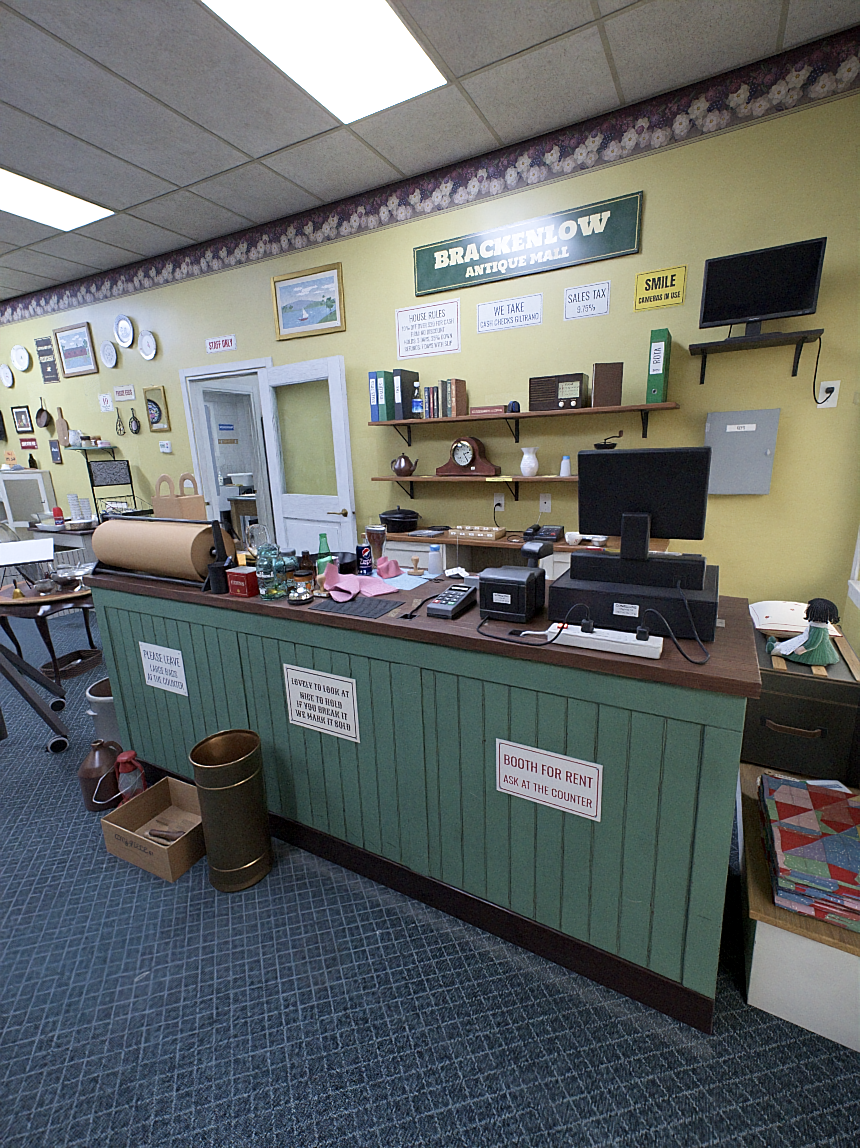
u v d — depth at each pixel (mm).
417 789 1570
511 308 2952
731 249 2432
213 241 3855
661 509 1340
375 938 1559
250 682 1841
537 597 1485
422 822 1591
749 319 2326
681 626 1272
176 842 1787
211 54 2114
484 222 2920
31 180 3008
